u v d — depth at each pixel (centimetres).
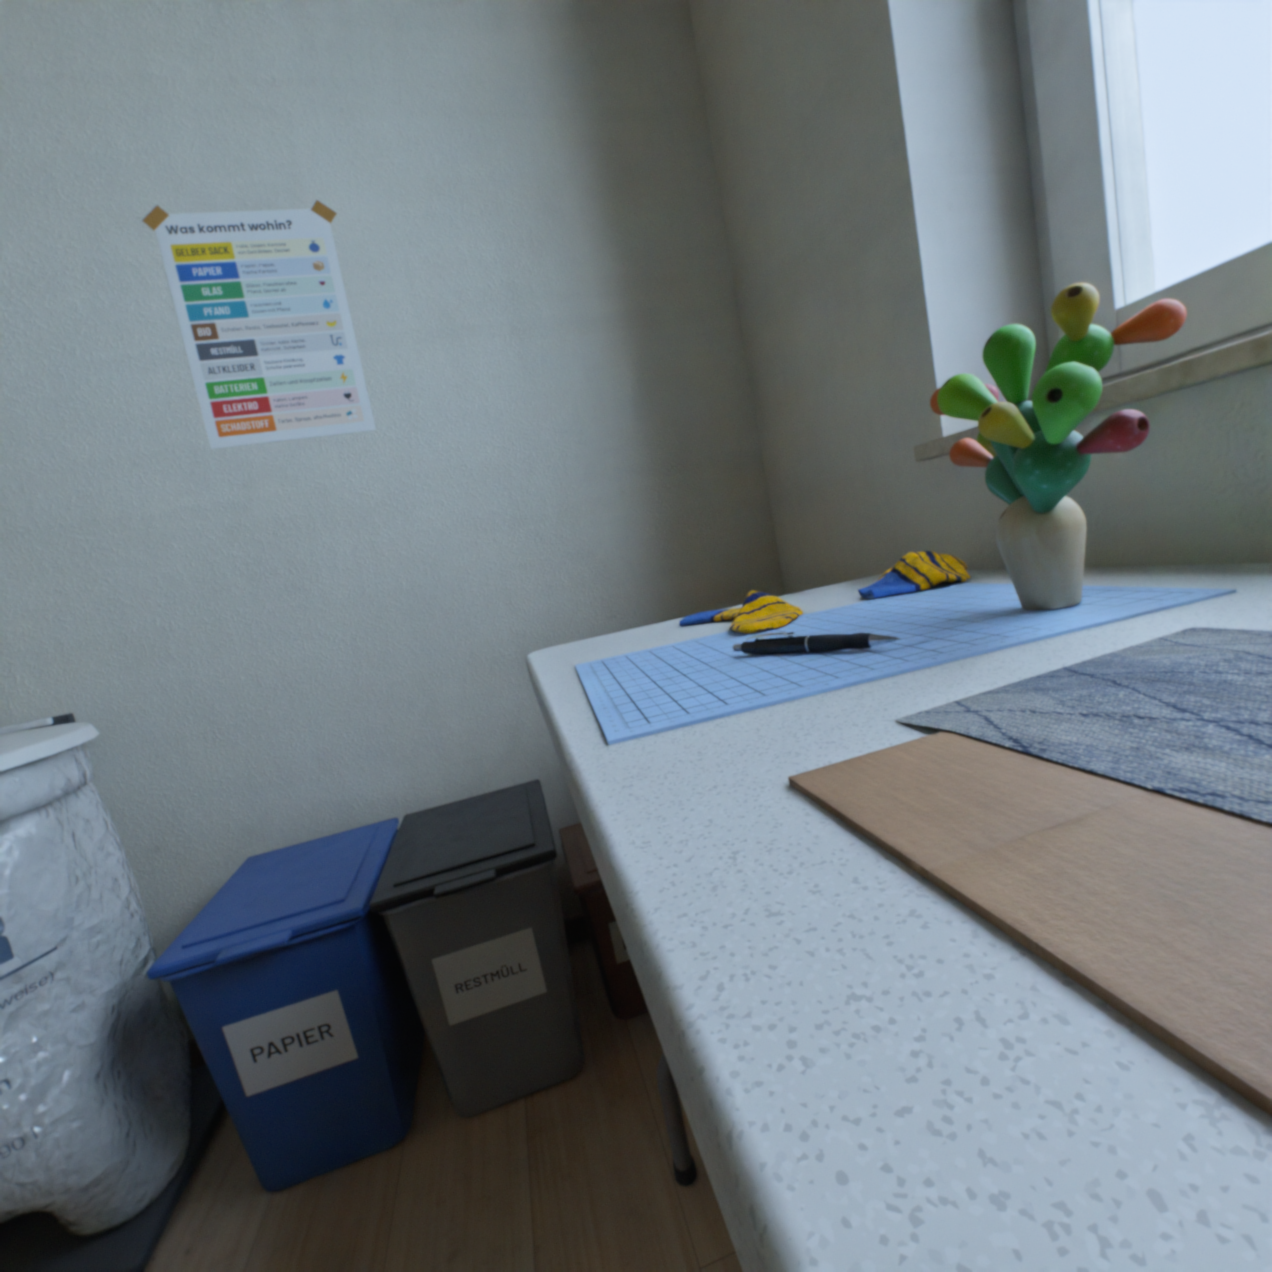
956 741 25.5
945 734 26.5
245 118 112.9
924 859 17.6
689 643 64.3
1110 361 80.9
